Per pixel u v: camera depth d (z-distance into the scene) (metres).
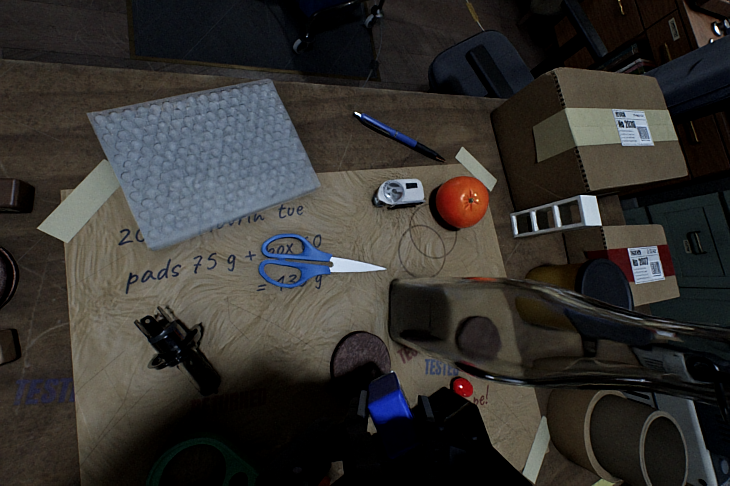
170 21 1.120
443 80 0.950
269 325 0.273
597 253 0.395
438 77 0.954
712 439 0.325
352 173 0.332
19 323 0.214
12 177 0.227
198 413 0.242
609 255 0.382
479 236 0.383
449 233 0.366
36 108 0.240
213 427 0.244
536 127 0.364
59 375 0.216
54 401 0.213
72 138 0.245
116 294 0.236
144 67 1.058
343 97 0.347
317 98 0.334
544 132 0.355
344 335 0.296
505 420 0.347
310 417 0.272
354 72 1.383
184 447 0.226
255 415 0.256
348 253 0.314
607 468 0.318
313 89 0.334
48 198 0.232
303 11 1.192
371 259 0.322
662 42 1.374
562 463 0.366
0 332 0.198
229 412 0.250
